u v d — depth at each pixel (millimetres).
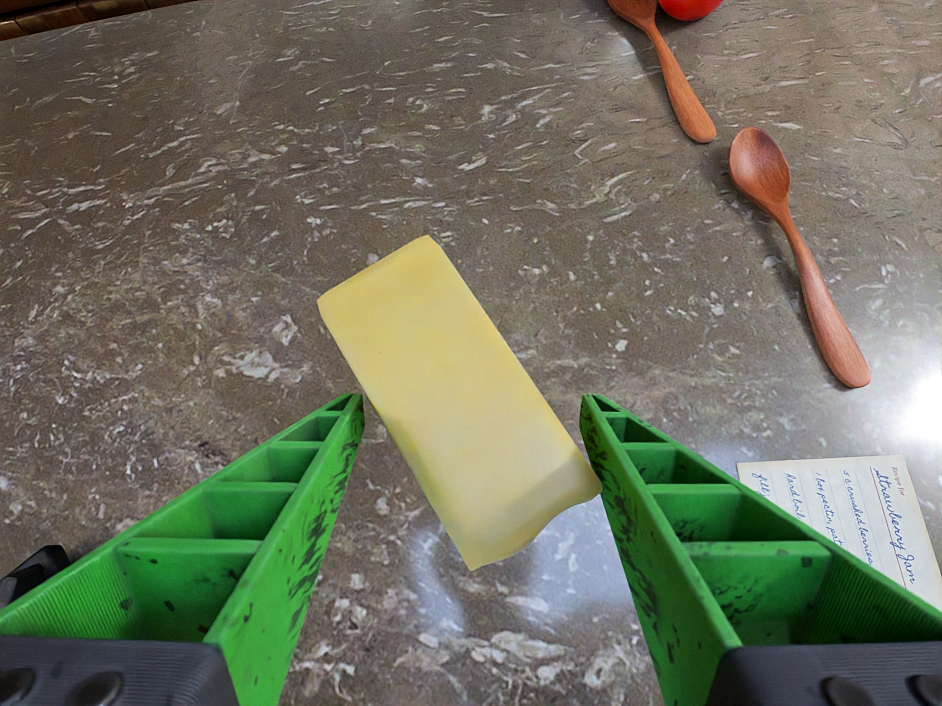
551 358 316
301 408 310
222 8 454
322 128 394
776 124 381
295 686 255
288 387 315
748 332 318
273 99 408
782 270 334
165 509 73
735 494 78
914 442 289
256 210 367
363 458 297
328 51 426
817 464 286
